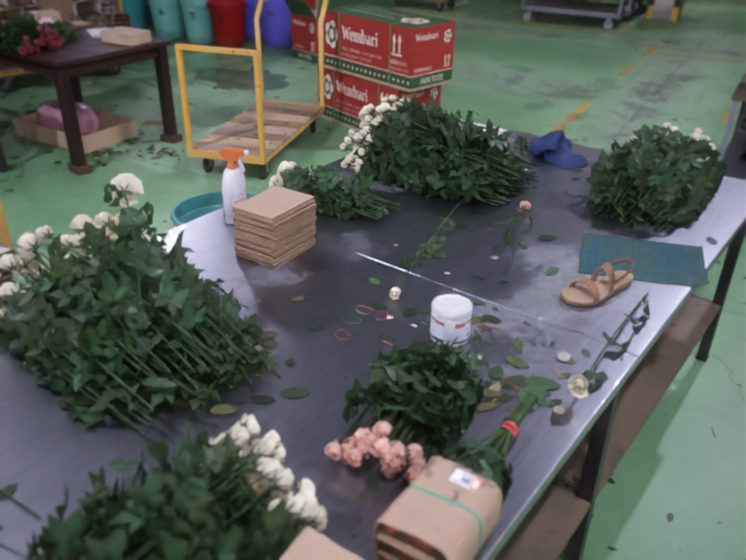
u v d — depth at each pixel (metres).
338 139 5.665
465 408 1.484
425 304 1.987
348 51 5.577
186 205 3.365
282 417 1.567
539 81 7.343
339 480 1.409
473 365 1.651
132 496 1.182
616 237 2.374
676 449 2.674
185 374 1.595
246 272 2.126
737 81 7.429
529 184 2.770
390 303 1.988
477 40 9.065
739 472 2.581
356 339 1.832
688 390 2.981
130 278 1.699
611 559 2.241
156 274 1.599
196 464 1.240
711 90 7.115
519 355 1.786
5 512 1.330
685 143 2.642
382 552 1.213
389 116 2.768
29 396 1.616
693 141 2.733
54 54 4.713
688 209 2.486
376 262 2.196
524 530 1.948
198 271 1.835
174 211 3.250
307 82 7.150
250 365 1.728
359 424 1.552
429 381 1.547
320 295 2.019
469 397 1.498
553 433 1.540
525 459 1.470
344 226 2.413
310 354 1.772
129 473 1.417
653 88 7.159
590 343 1.838
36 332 1.629
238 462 1.274
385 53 5.294
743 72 7.764
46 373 1.646
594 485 2.009
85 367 1.585
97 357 1.607
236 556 1.169
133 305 1.629
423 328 1.883
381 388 1.507
